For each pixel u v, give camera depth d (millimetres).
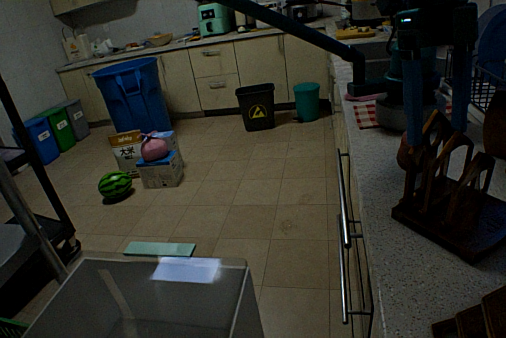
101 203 2224
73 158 3115
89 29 3794
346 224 622
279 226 1695
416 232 379
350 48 596
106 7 3608
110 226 1952
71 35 3772
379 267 344
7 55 2892
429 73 575
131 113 2694
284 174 2164
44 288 1541
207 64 3160
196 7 3426
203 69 3195
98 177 2616
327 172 2096
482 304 212
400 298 304
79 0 3304
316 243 1539
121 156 2373
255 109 2813
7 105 1313
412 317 283
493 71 671
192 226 1820
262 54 3001
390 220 406
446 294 296
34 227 461
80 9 3413
